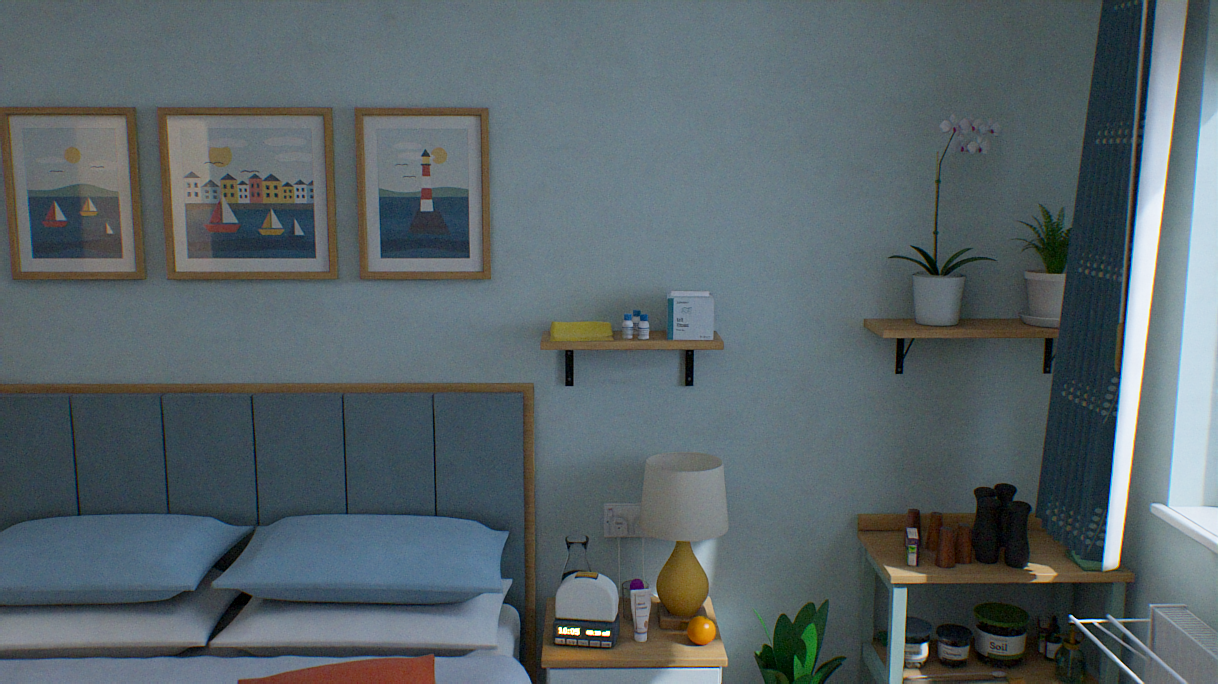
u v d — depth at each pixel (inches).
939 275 117.38
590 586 110.05
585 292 118.55
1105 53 103.50
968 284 119.12
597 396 120.35
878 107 116.03
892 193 117.46
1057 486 108.67
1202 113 99.15
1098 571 110.21
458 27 114.03
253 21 113.58
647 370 119.99
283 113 114.07
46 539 106.97
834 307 119.26
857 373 120.44
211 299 117.97
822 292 118.98
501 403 117.06
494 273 118.06
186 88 114.51
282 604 105.80
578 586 110.25
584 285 118.43
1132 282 96.87
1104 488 101.72
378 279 117.95
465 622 104.50
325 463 117.84
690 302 112.37
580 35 114.36
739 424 121.11
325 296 118.13
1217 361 102.74
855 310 119.35
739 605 124.37
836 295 119.06
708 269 118.39
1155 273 107.09
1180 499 104.77
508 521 119.18
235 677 96.12
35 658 104.28
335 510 118.69
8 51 113.63
